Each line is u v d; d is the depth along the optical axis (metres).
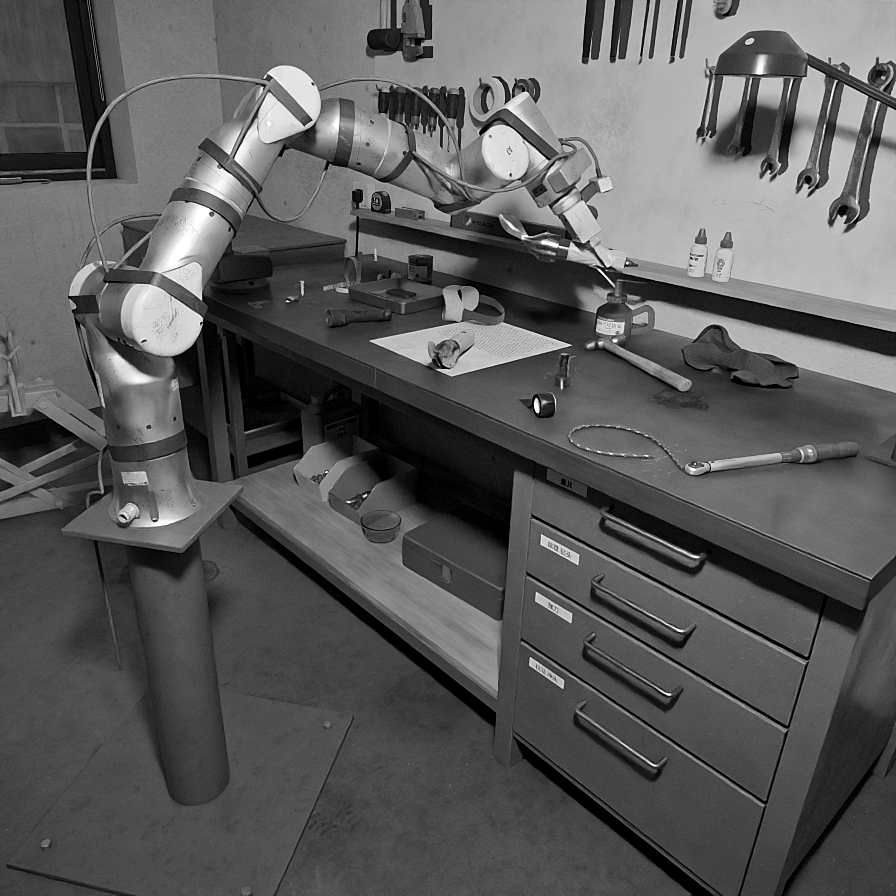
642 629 1.284
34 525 2.570
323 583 2.317
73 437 3.219
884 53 1.386
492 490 2.568
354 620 2.159
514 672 1.582
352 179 2.683
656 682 1.292
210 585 2.290
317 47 2.632
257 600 2.230
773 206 1.607
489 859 1.494
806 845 1.380
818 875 1.483
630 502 1.173
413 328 1.856
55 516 2.627
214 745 1.542
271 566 2.392
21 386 2.424
